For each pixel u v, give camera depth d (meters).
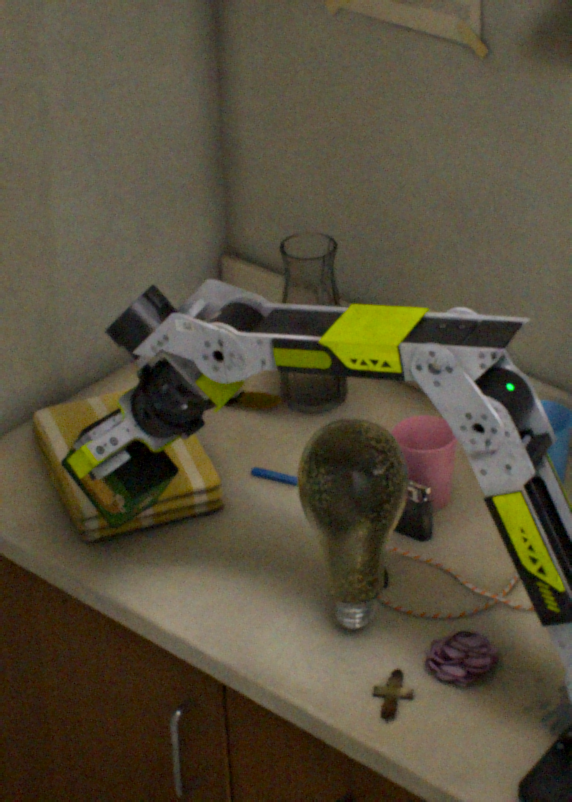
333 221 2.457
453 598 2.112
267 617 2.095
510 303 2.313
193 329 1.787
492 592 2.118
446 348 1.680
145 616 2.108
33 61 2.251
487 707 1.966
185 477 2.238
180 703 2.151
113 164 2.403
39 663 2.322
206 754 2.158
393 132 2.326
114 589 2.144
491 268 2.310
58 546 2.212
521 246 2.265
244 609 2.108
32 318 2.386
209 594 2.131
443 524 2.223
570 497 2.258
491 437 1.700
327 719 1.962
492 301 2.331
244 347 1.778
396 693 1.982
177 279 2.561
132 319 1.826
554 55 2.121
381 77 2.303
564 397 2.294
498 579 2.136
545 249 2.242
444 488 2.231
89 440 1.892
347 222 2.441
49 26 2.252
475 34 2.178
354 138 2.374
